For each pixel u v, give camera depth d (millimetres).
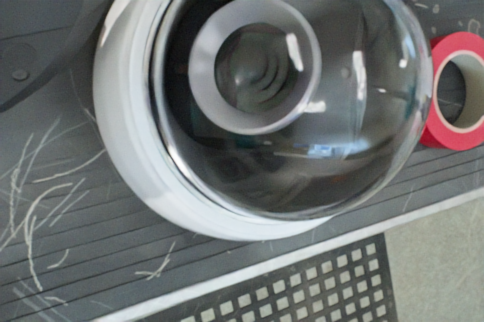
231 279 215
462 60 254
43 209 182
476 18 266
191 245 208
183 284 207
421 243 1313
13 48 131
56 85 179
